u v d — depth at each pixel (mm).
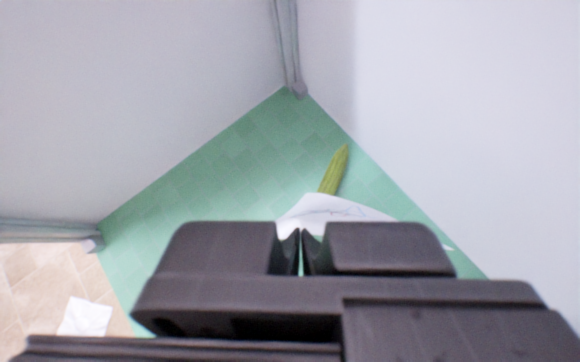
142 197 519
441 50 220
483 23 180
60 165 352
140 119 378
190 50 341
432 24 212
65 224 444
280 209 483
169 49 321
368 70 322
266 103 550
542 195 231
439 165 328
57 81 268
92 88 297
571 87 162
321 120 525
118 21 261
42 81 260
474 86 217
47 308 1387
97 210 482
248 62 431
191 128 470
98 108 322
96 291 1385
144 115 377
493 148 242
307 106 537
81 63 270
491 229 325
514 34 169
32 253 1486
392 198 467
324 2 307
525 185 239
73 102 296
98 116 330
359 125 443
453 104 247
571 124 175
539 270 300
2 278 1461
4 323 1389
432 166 343
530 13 155
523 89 186
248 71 448
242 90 479
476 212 328
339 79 397
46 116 289
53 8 222
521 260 316
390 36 257
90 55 269
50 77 261
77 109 305
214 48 364
